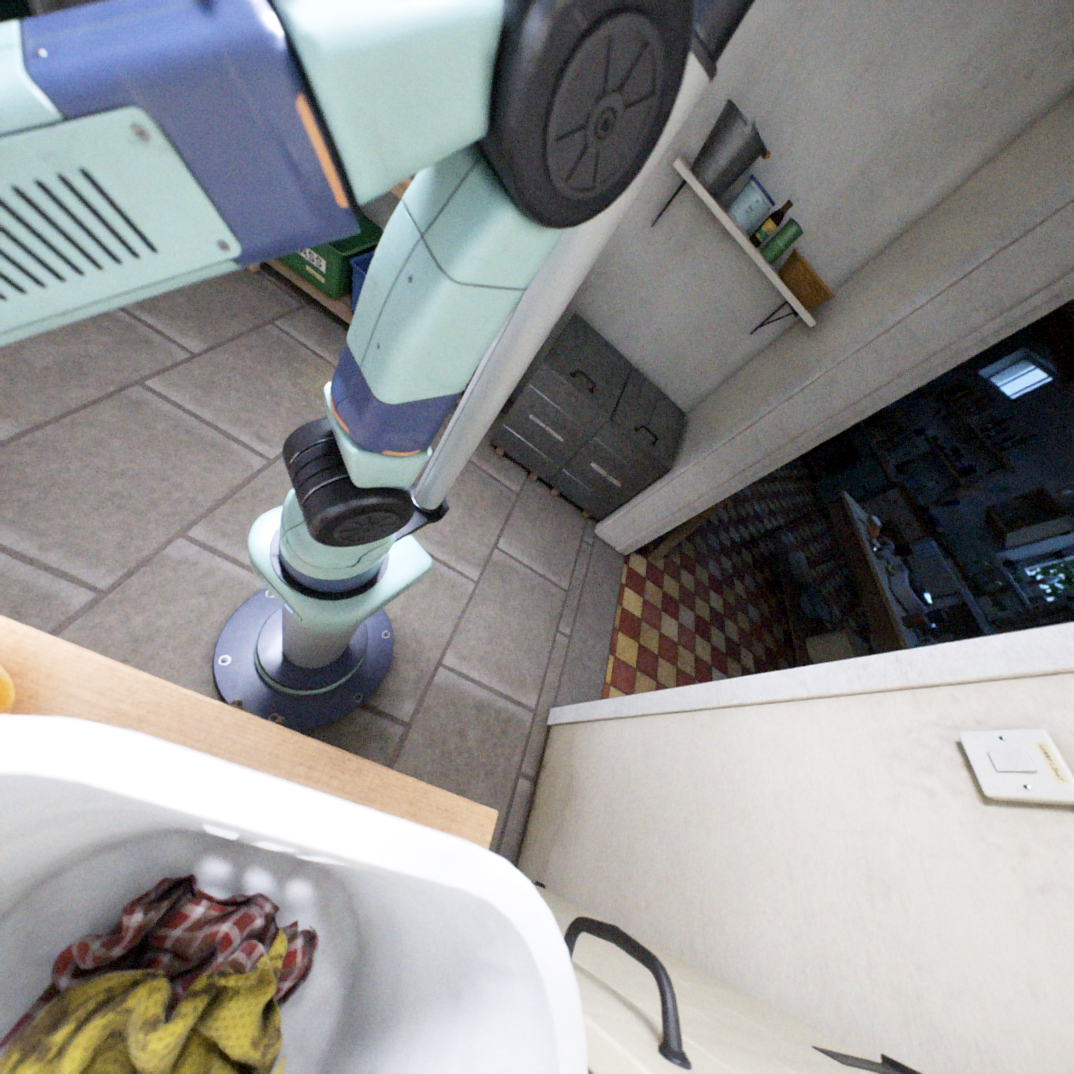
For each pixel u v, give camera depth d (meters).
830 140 1.235
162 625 0.998
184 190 0.136
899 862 0.540
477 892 0.185
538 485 2.105
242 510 1.225
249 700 0.993
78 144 0.118
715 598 2.619
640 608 2.122
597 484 1.971
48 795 0.159
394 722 1.200
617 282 1.694
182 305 1.421
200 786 0.150
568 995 0.187
